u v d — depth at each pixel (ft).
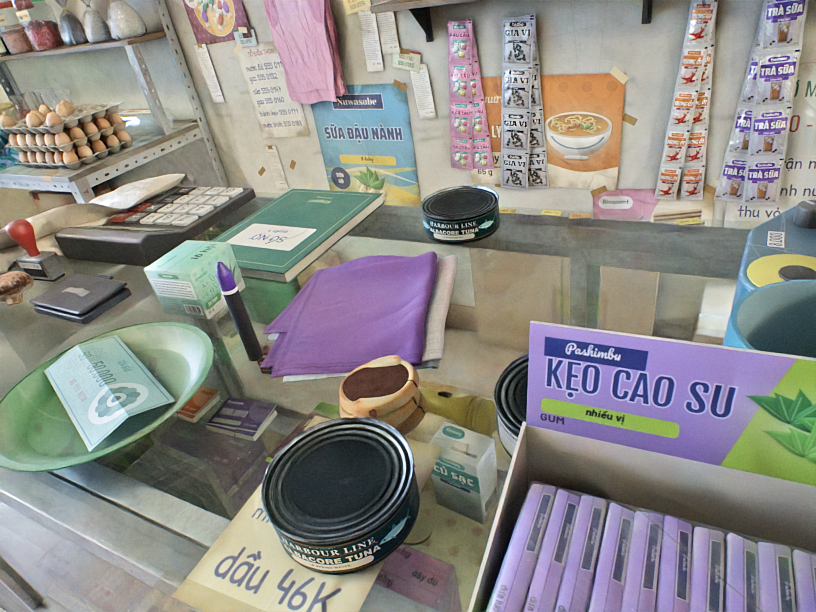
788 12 3.586
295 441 1.072
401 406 1.171
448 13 4.642
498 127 4.997
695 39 3.922
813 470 0.714
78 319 1.800
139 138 6.214
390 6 4.442
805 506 0.748
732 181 4.349
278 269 1.832
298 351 1.450
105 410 1.288
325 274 1.795
